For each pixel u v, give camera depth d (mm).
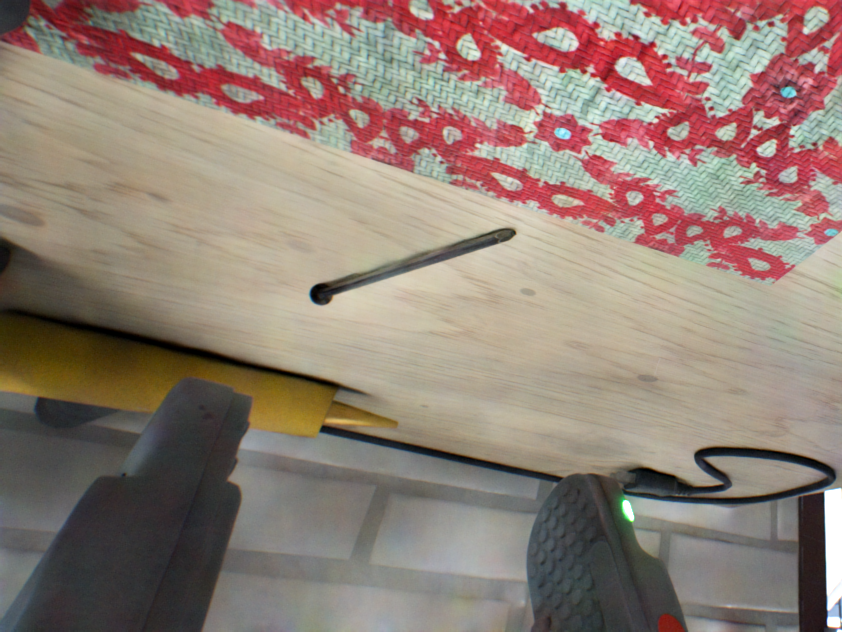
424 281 223
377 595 428
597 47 124
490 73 132
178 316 269
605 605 116
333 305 247
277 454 433
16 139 167
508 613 467
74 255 225
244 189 180
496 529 486
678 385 299
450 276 218
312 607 406
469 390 330
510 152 155
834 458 397
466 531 474
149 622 68
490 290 225
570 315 239
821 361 260
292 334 278
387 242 201
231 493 86
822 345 246
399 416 387
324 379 332
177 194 185
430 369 305
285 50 131
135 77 141
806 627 592
